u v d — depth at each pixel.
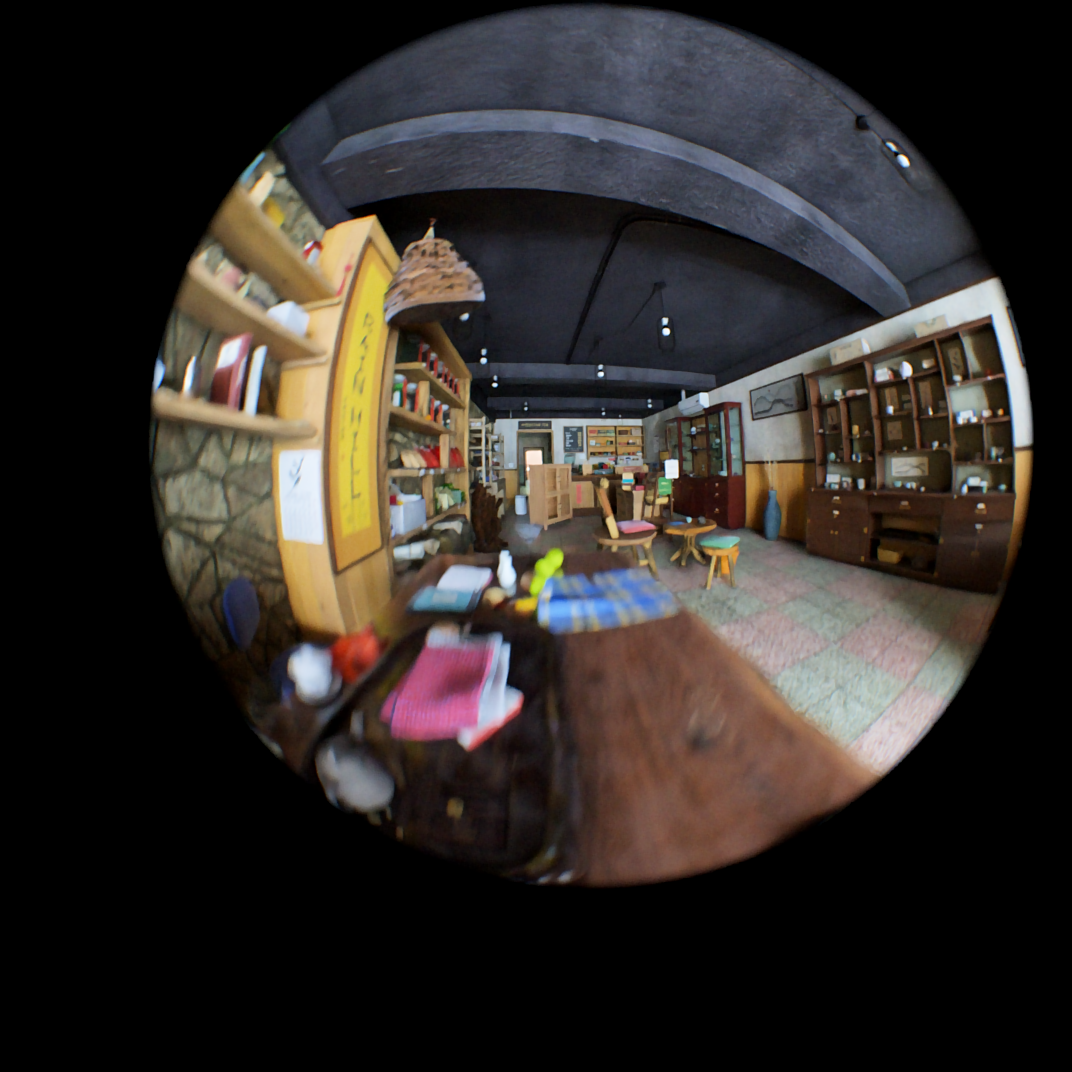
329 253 0.790
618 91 0.611
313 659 0.248
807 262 1.359
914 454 1.562
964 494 0.888
